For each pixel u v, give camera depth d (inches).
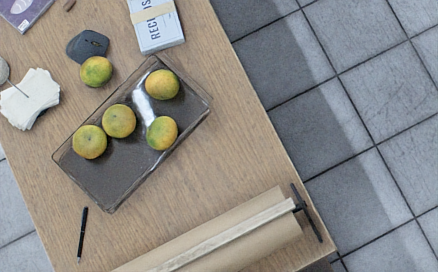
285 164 88.39
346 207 125.13
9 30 92.00
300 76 130.04
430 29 131.94
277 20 132.26
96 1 92.83
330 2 133.01
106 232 86.56
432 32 131.82
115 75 90.73
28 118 87.81
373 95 129.33
